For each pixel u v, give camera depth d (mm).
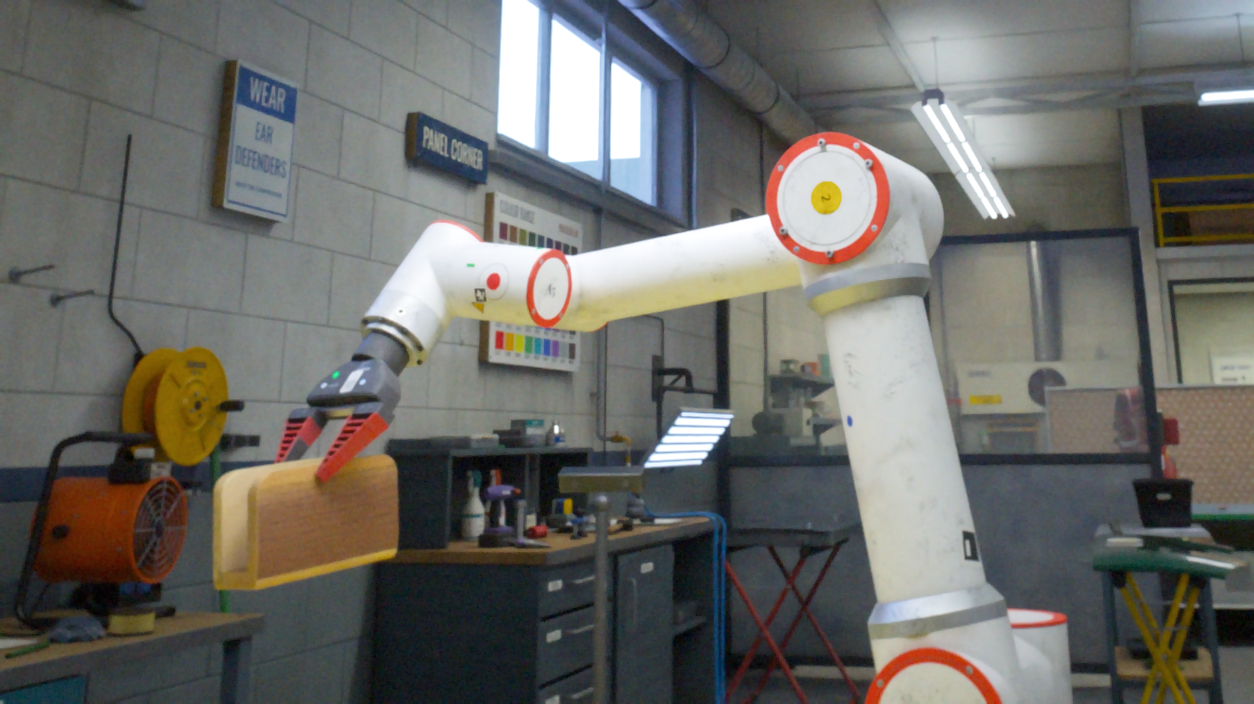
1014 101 10878
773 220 1251
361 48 4463
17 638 2524
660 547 5130
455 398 4873
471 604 4153
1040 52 9502
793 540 6136
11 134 2999
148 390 3253
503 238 5276
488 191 5282
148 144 3427
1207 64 9851
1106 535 5590
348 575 4117
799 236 1236
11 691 2209
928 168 13533
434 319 1448
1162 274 10289
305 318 4020
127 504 2715
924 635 1104
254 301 3790
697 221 7748
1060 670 1218
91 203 3216
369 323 1439
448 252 1479
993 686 1070
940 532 1140
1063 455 7424
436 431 4718
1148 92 10643
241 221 3765
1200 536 5881
